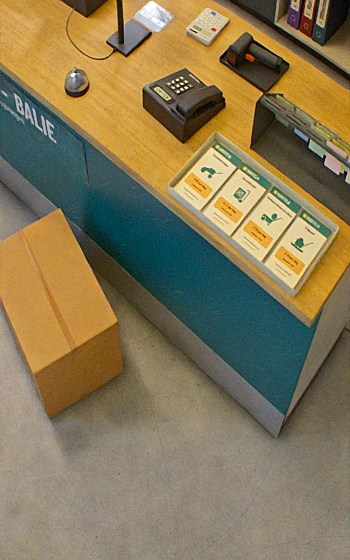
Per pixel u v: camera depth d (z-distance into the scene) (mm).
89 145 2268
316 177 1920
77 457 2514
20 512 2408
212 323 2376
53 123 2359
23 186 2953
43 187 2792
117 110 2042
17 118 2565
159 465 2502
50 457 2512
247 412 2602
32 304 2415
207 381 2664
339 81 3462
